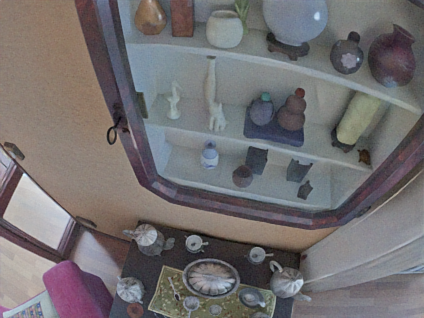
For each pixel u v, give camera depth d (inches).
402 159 9.21
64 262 41.83
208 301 35.01
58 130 23.39
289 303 34.56
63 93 18.06
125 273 36.87
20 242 40.93
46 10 10.99
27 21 11.65
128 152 14.28
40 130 24.31
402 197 16.04
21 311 34.09
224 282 34.07
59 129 23.17
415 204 14.30
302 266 37.84
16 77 16.96
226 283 34.12
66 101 18.92
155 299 34.88
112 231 59.87
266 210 17.62
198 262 37.89
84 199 42.15
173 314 33.71
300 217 17.32
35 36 12.89
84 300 38.09
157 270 37.45
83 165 29.32
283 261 38.41
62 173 33.95
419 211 13.76
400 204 16.25
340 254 26.13
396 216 16.69
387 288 57.85
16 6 10.36
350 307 56.28
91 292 41.75
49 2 10.46
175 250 39.33
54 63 15.16
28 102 20.03
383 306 54.75
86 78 16.19
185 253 39.12
